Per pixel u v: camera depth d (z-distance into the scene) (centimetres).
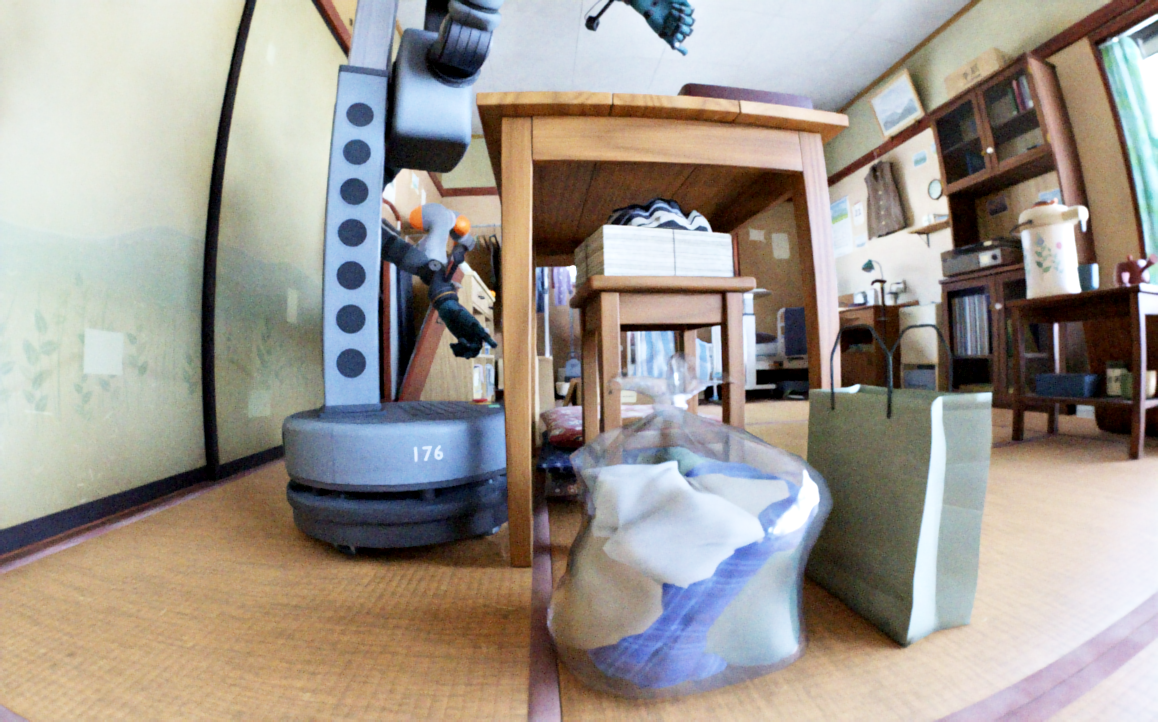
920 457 39.8
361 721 32.6
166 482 92.3
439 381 250.5
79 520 64.3
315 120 165.6
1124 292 79.4
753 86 333.3
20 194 51.4
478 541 77.1
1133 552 39.7
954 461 40.5
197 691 31.9
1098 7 116.5
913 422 41.1
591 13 255.8
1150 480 60.9
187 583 52.5
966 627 38.4
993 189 206.7
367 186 77.4
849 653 39.3
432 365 250.4
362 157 77.0
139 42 73.8
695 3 243.3
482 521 72.4
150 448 88.1
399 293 217.9
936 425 39.5
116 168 75.1
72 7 52.2
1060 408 152.6
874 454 46.2
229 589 53.1
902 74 262.2
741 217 102.1
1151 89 105.4
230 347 118.6
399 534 65.2
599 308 71.1
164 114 87.7
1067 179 150.4
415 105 77.4
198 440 106.5
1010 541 55.6
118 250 78.6
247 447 124.8
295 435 67.6
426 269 101.6
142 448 85.4
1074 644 28.9
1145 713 16.3
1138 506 52.2
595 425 90.8
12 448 50.9
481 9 67.2
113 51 66.8
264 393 136.1
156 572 53.8
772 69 307.5
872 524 45.6
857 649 39.7
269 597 52.6
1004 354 183.6
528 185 67.5
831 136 71.7
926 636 38.9
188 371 103.9
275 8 124.0
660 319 72.4
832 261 70.3
